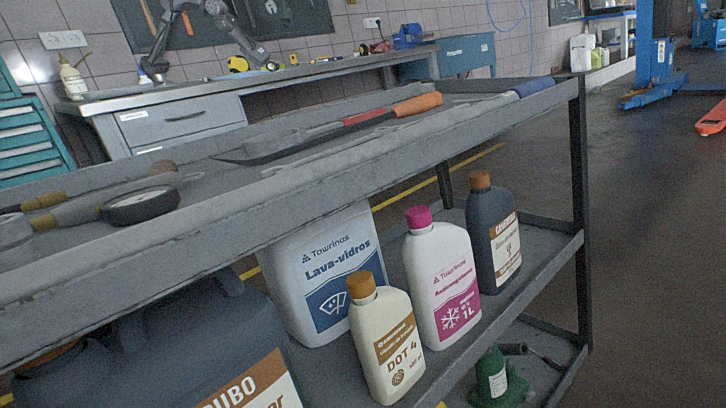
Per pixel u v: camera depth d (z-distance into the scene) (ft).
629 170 8.174
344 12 9.993
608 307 4.517
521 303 2.352
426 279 1.974
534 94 2.162
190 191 1.693
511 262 2.592
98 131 5.127
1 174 4.869
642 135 10.229
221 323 1.272
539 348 3.529
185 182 1.697
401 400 1.898
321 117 2.747
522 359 3.439
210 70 7.913
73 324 0.837
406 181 9.282
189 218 1.104
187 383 1.159
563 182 8.035
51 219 1.409
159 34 6.279
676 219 6.124
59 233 1.422
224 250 1.047
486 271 2.463
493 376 2.827
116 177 1.951
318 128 2.471
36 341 0.797
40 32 6.106
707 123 9.662
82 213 1.454
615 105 13.729
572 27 19.532
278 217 1.147
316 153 2.024
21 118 4.996
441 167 3.677
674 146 9.162
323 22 9.546
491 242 2.386
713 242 5.433
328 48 9.789
